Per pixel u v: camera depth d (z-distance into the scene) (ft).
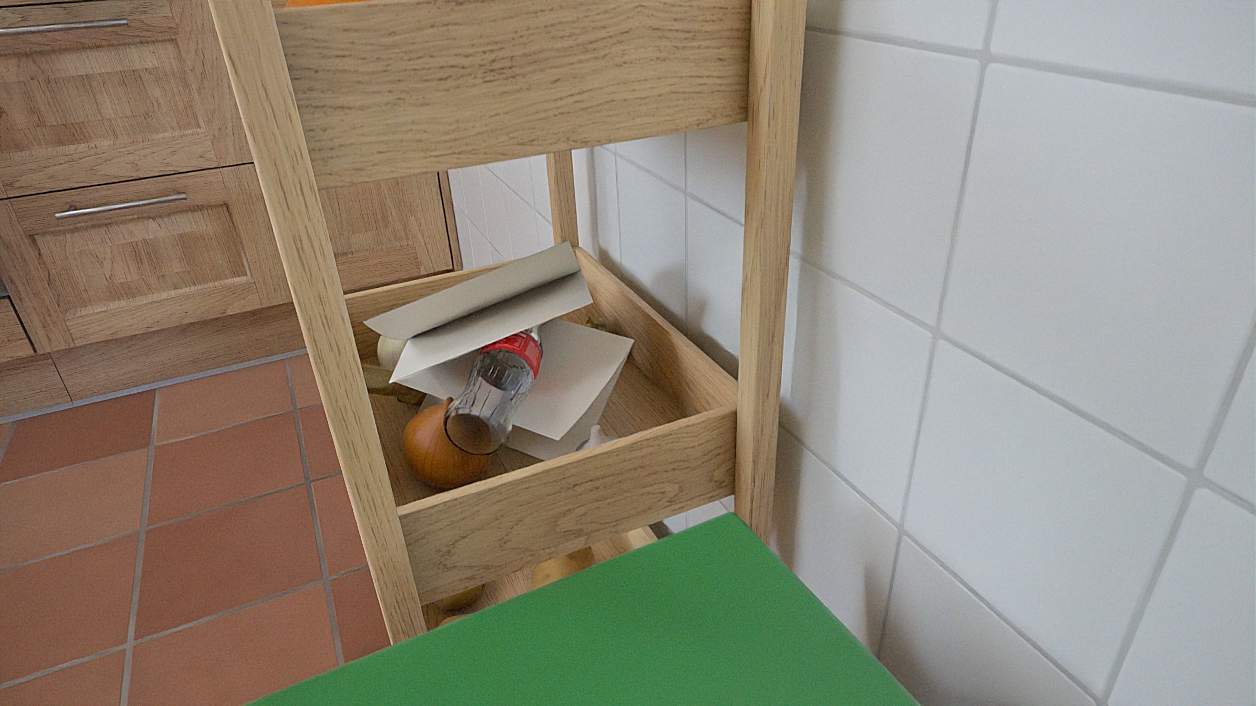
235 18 1.082
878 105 1.467
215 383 5.314
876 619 1.902
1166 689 1.215
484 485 1.735
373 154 1.317
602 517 1.923
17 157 4.250
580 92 1.424
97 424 4.931
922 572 1.694
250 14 1.087
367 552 1.573
